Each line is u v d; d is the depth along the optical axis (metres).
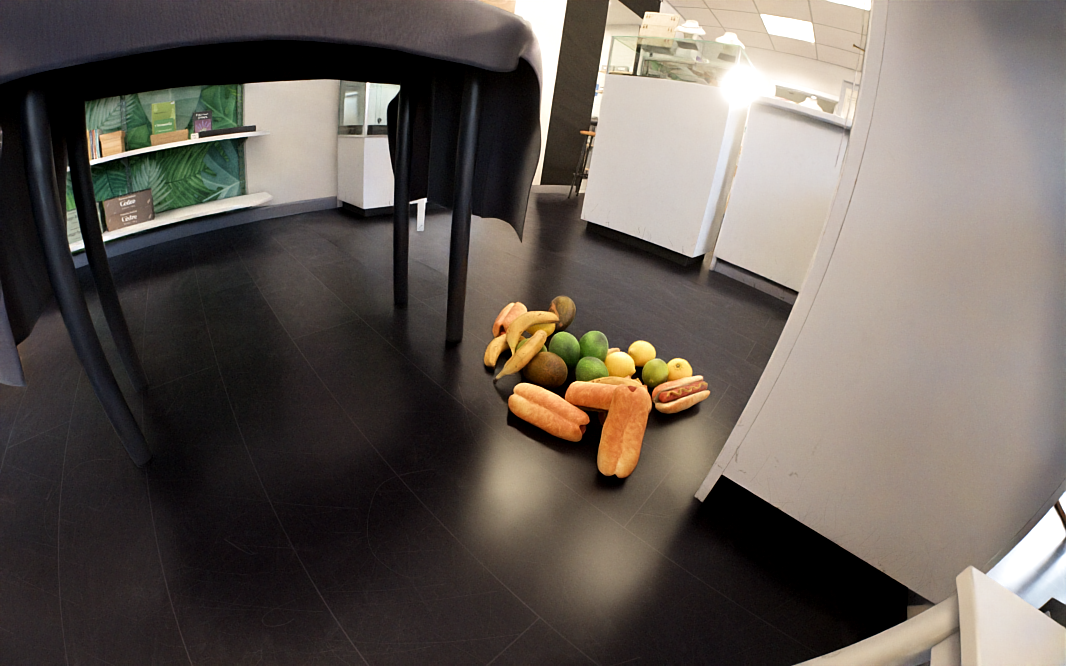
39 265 0.280
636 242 1.910
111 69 0.321
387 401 0.672
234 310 0.874
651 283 1.439
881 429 0.330
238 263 1.158
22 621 0.141
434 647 0.332
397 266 0.946
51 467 0.338
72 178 0.319
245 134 1.235
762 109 1.318
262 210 1.671
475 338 0.904
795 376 0.401
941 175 0.214
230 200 1.444
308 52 0.592
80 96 0.269
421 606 0.372
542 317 0.875
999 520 0.207
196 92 1.135
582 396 0.637
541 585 0.416
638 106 1.603
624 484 0.573
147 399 0.541
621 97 1.641
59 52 0.127
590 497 0.545
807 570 0.428
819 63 3.128
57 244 0.238
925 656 0.127
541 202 2.737
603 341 0.786
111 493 0.360
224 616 0.295
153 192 1.201
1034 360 0.170
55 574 0.220
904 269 0.275
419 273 1.218
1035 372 0.170
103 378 0.338
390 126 0.865
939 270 0.245
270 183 1.644
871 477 0.347
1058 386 0.145
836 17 1.988
